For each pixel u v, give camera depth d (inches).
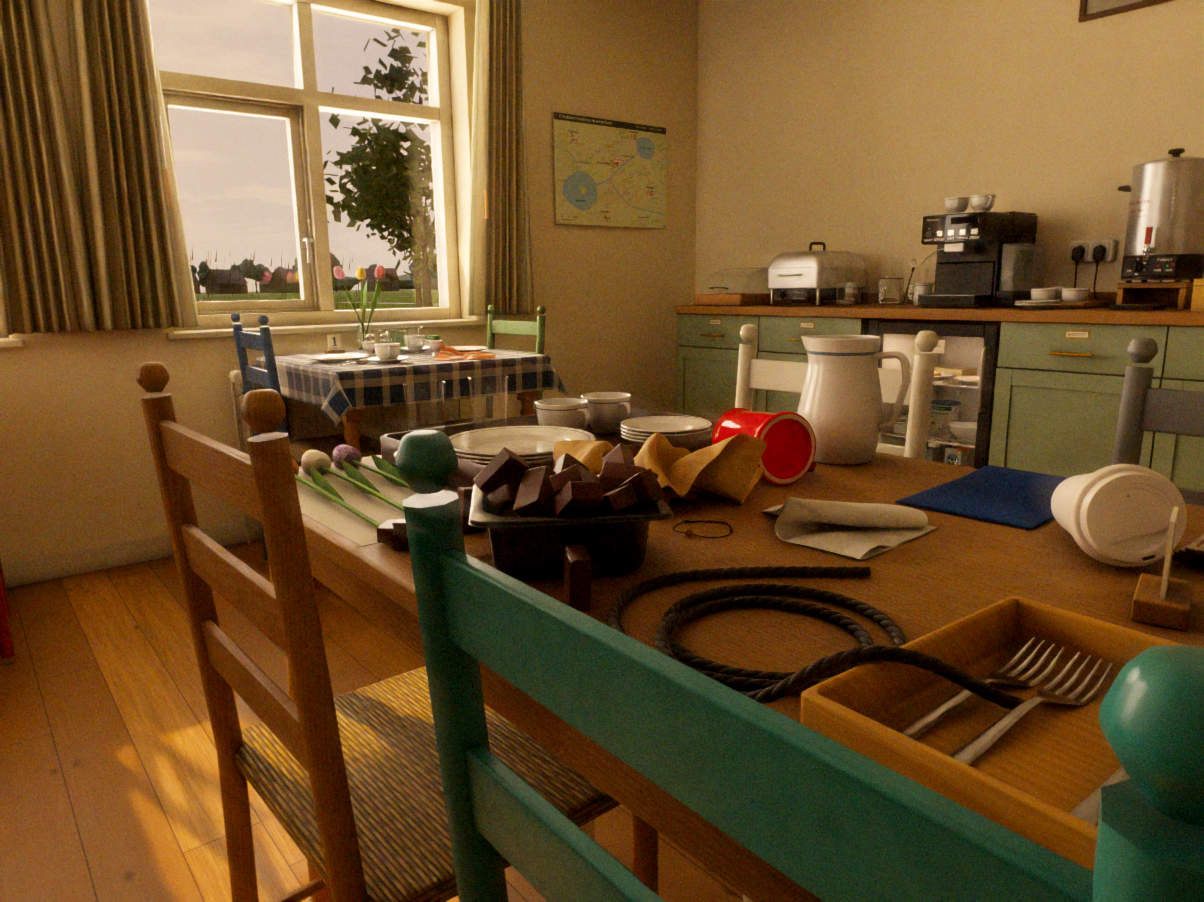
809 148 156.47
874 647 18.30
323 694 27.06
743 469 37.39
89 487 116.50
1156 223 102.72
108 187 109.49
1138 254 104.92
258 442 24.63
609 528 27.73
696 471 36.51
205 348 123.25
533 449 44.86
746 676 20.60
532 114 152.13
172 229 113.91
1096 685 19.45
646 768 12.61
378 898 29.68
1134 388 41.07
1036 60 123.36
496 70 140.84
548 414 50.68
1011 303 117.54
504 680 27.58
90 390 114.81
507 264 149.23
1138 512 27.73
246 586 30.09
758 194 167.41
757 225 168.68
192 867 57.22
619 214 167.39
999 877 8.01
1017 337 108.77
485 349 130.84
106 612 103.08
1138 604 23.95
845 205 152.06
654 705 12.08
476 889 19.30
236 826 40.12
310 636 26.43
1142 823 6.81
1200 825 6.41
